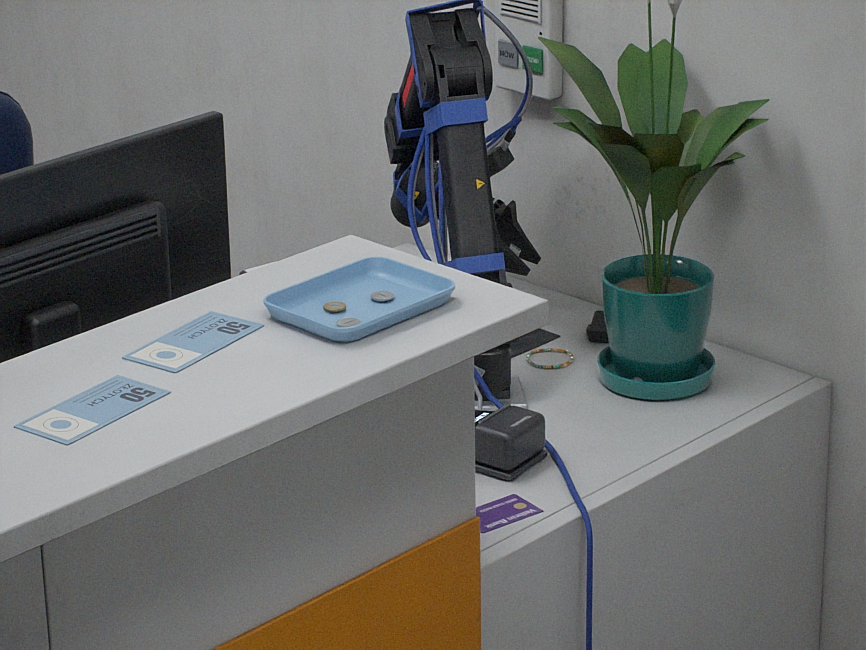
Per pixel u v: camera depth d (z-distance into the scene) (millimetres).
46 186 2255
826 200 2787
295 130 3457
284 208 3523
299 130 3451
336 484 2225
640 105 2826
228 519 2127
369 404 2233
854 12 2686
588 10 2981
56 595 1994
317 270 2323
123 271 2319
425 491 2324
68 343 2158
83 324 2296
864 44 2688
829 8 2710
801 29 2747
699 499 2690
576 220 3093
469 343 2166
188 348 2136
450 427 2330
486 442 2604
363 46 3303
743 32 2810
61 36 3821
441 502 2346
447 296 2222
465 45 2854
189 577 2107
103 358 2123
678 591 2702
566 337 2995
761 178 2849
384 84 3292
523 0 3012
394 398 2258
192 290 2428
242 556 2152
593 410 2781
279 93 3461
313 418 2034
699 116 2840
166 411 2011
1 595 1948
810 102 2766
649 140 2653
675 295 2754
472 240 2777
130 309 2337
